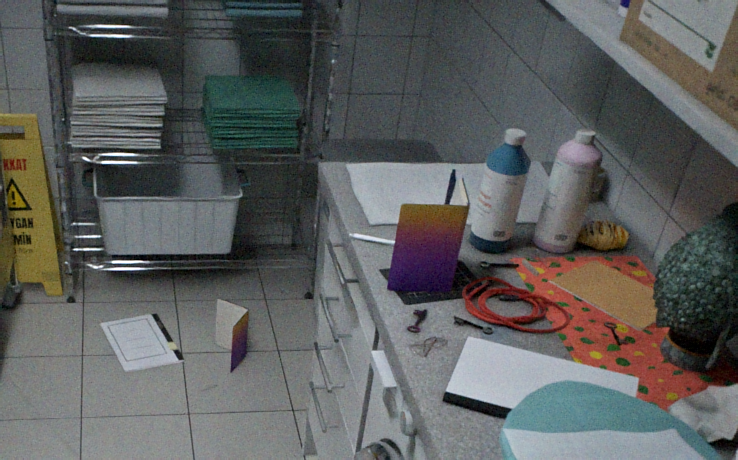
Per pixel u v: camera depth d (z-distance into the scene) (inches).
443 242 69.95
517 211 76.21
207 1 125.86
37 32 125.72
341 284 81.59
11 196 128.65
